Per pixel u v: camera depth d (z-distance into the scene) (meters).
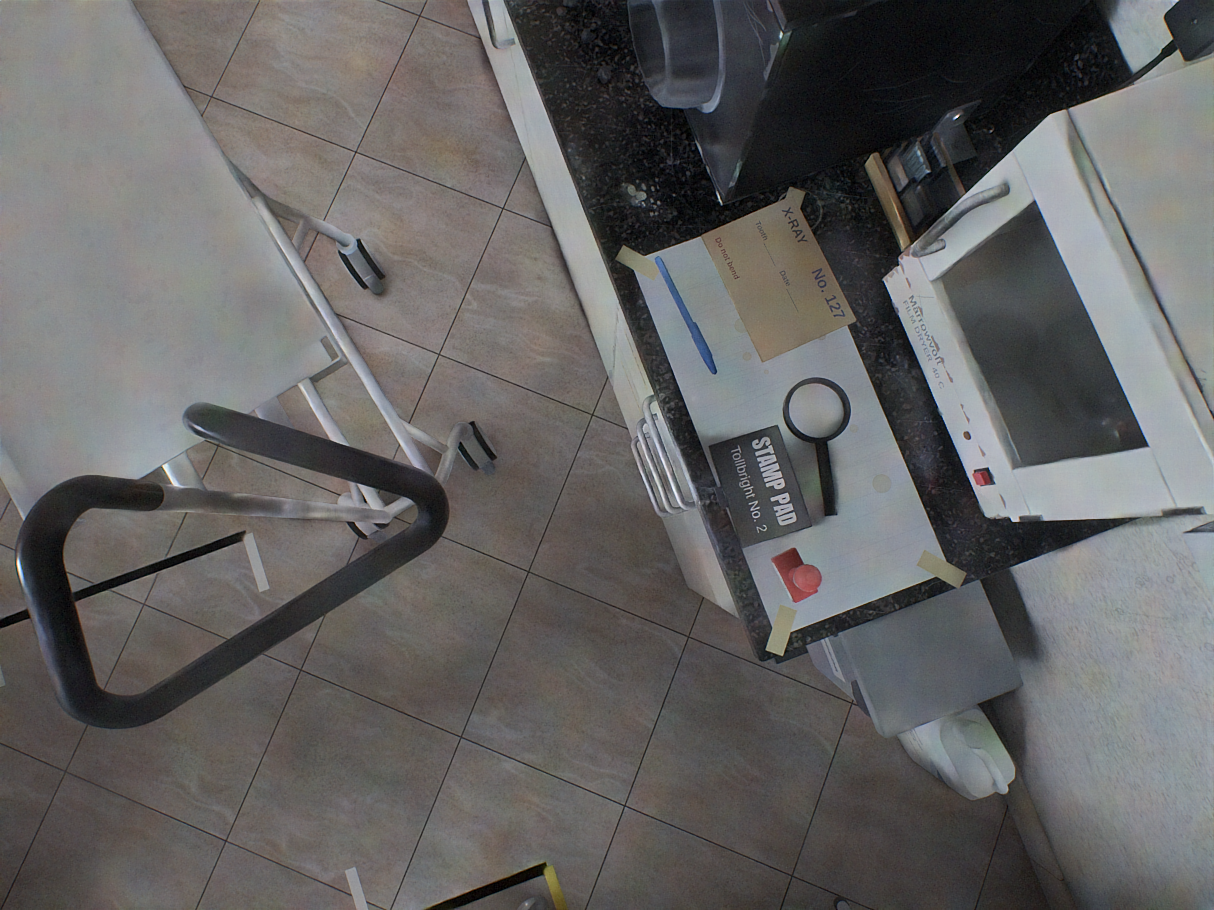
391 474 0.562
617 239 0.728
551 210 1.390
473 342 1.589
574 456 1.558
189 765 1.481
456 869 1.457
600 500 1.547
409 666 1.505
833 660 1.285
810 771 1.480
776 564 0.675
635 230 0.729
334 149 1.643
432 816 1.469
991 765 1.211
